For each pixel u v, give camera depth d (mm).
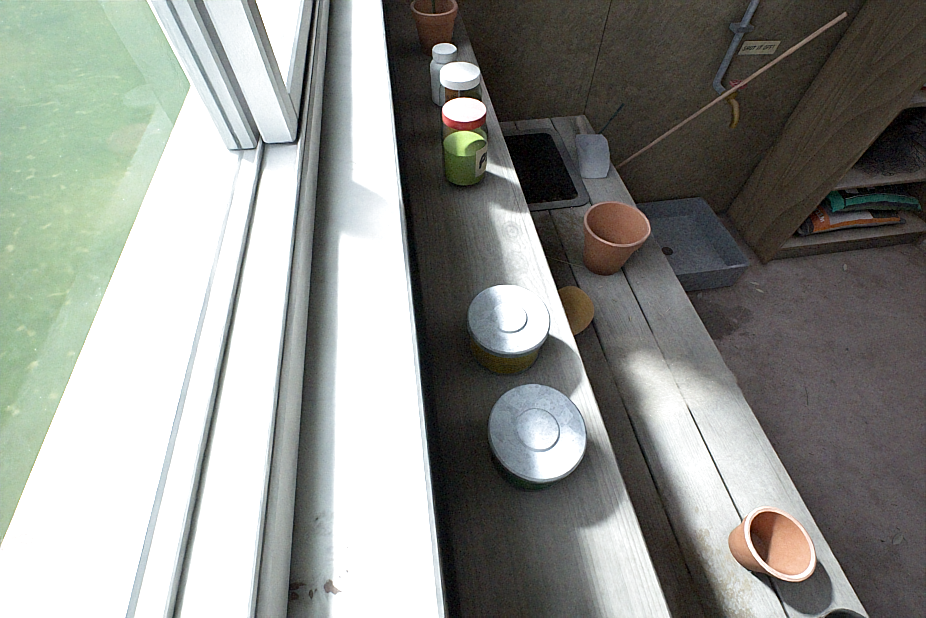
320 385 276
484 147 650
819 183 1887
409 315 308
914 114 2086
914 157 1979
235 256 289
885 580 1445
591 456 453
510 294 497
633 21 1548
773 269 2238
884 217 2177
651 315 1000
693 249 2262
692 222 2375
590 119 1847
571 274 1070
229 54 305
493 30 1500
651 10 1527
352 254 342
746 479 789
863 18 1629
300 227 317
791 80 1845
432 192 695
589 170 1305
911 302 2119
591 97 1764
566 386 499
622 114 1852
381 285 324
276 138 362
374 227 360
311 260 332
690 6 1537
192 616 180
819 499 1591
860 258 2286
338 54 535
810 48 1739
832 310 2089
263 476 208
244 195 334
